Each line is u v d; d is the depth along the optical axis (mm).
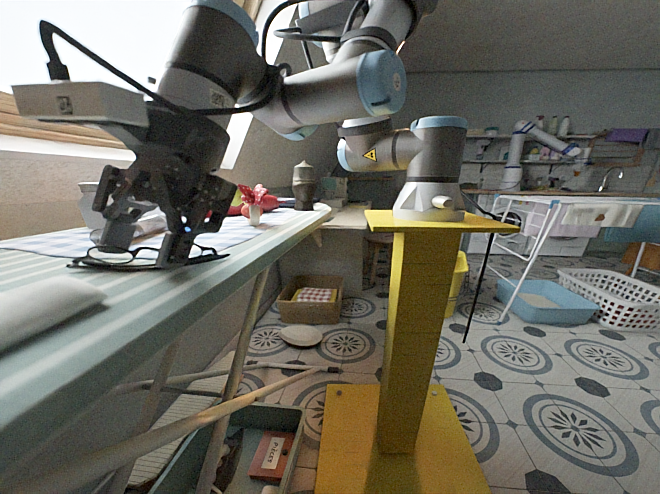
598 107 2630
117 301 161
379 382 1009
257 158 1191
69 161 477
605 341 1260
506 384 992
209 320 1026
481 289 1902
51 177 468
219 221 213
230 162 1025
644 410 864
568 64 2412
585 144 2788
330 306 1367
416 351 552
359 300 1727
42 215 479
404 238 442
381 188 3225
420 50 2211
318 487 638
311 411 875
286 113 273
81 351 112
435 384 985
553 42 2035
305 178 625
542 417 845
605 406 883
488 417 849
